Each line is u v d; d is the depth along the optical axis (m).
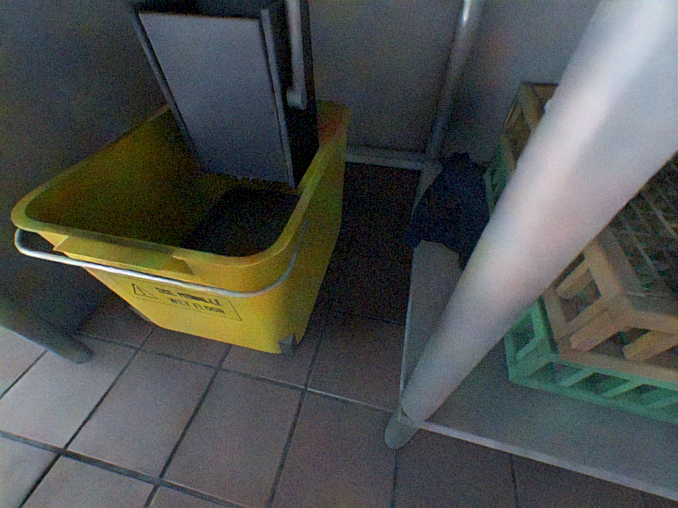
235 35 0.397
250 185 0.799
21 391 0.620
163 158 0.587
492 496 0.498
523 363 0.358
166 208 0.611
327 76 0.746
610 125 0.088
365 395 0.602
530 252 0.129
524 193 0.119
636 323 0.238
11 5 0.516
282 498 0.498
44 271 0.624
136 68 0.745
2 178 0.537
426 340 0.425
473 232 0.535
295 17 0.390
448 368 0.232
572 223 0.112
